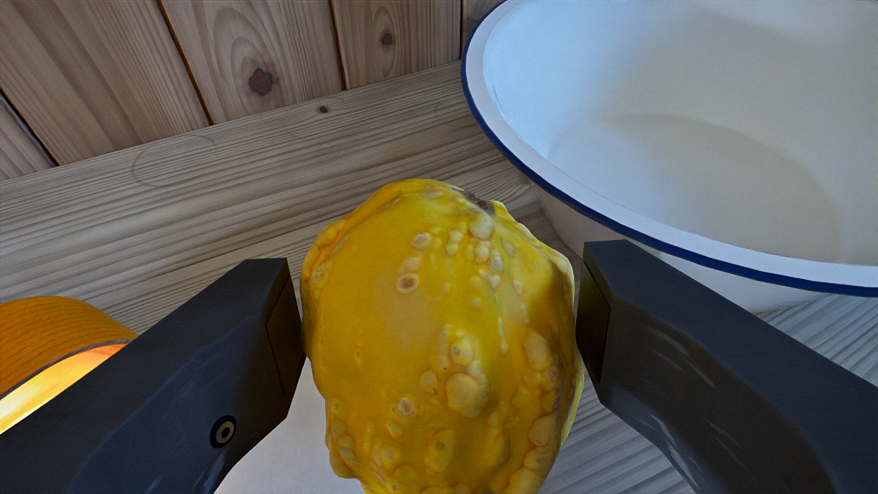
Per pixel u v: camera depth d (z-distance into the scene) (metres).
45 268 0.376
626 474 0.270
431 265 0.083
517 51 0.394
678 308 0.080
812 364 0.067
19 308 0.197
